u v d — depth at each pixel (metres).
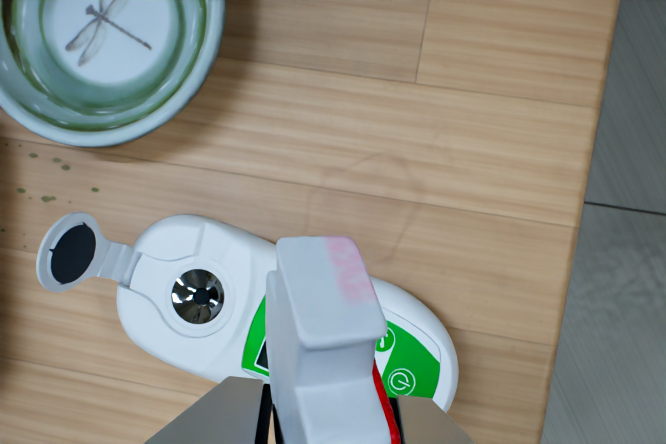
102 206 0.324
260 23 0.314
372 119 0.308
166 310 0.297
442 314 0.304
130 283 0.303
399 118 0.306
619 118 1.125
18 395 0.330
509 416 0.301
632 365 1.123
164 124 0.299
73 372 0.326
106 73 0.315
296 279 0.123
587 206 1.131
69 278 0.282
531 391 0.299
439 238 0.304
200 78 0.294
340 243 0.130
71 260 0.280
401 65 0.306
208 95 0.318
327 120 0.311
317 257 0.127
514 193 0.300
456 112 0.303
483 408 0.302
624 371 1.125
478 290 0.302
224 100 0.317
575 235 0.298
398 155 0.306
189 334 0.296
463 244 0.303
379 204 0.308
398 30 0.306
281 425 0.144
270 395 0.151
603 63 0.296
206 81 0.318
